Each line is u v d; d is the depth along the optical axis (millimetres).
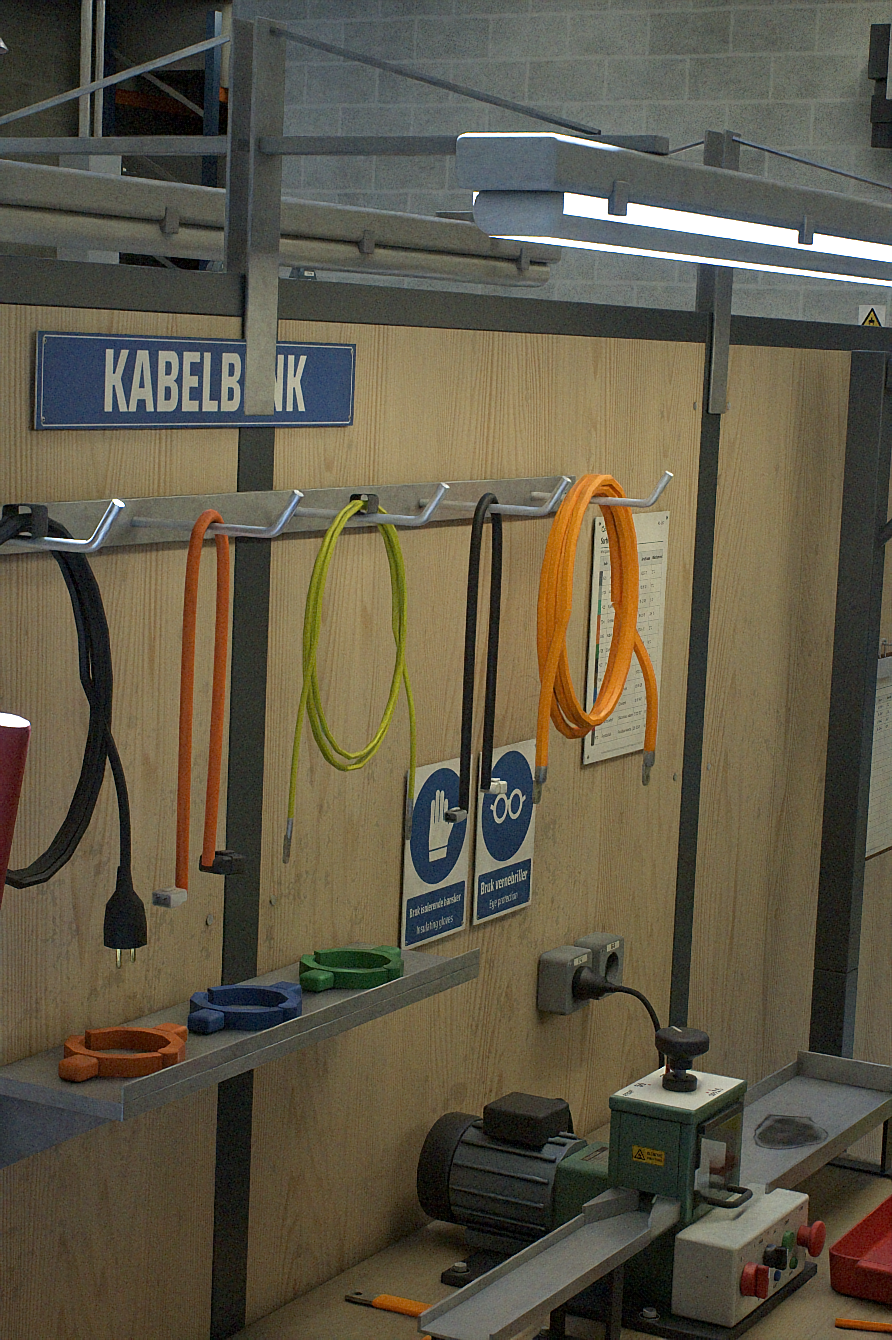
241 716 2399
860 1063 3102
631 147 2142
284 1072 2533
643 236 2135
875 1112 2949
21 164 2563
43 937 2167
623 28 14293
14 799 1516
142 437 2221
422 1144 2803
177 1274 2400
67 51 20062
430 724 2725
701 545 3311
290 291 2403
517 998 2973
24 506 2067
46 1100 2076
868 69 13251
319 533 2491
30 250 19905
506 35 14653
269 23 2317
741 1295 2526
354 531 2548
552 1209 2659
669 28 14157
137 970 2293
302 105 15363
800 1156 2825
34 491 2097
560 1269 2412
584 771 3072
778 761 3631
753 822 3570
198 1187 2417
